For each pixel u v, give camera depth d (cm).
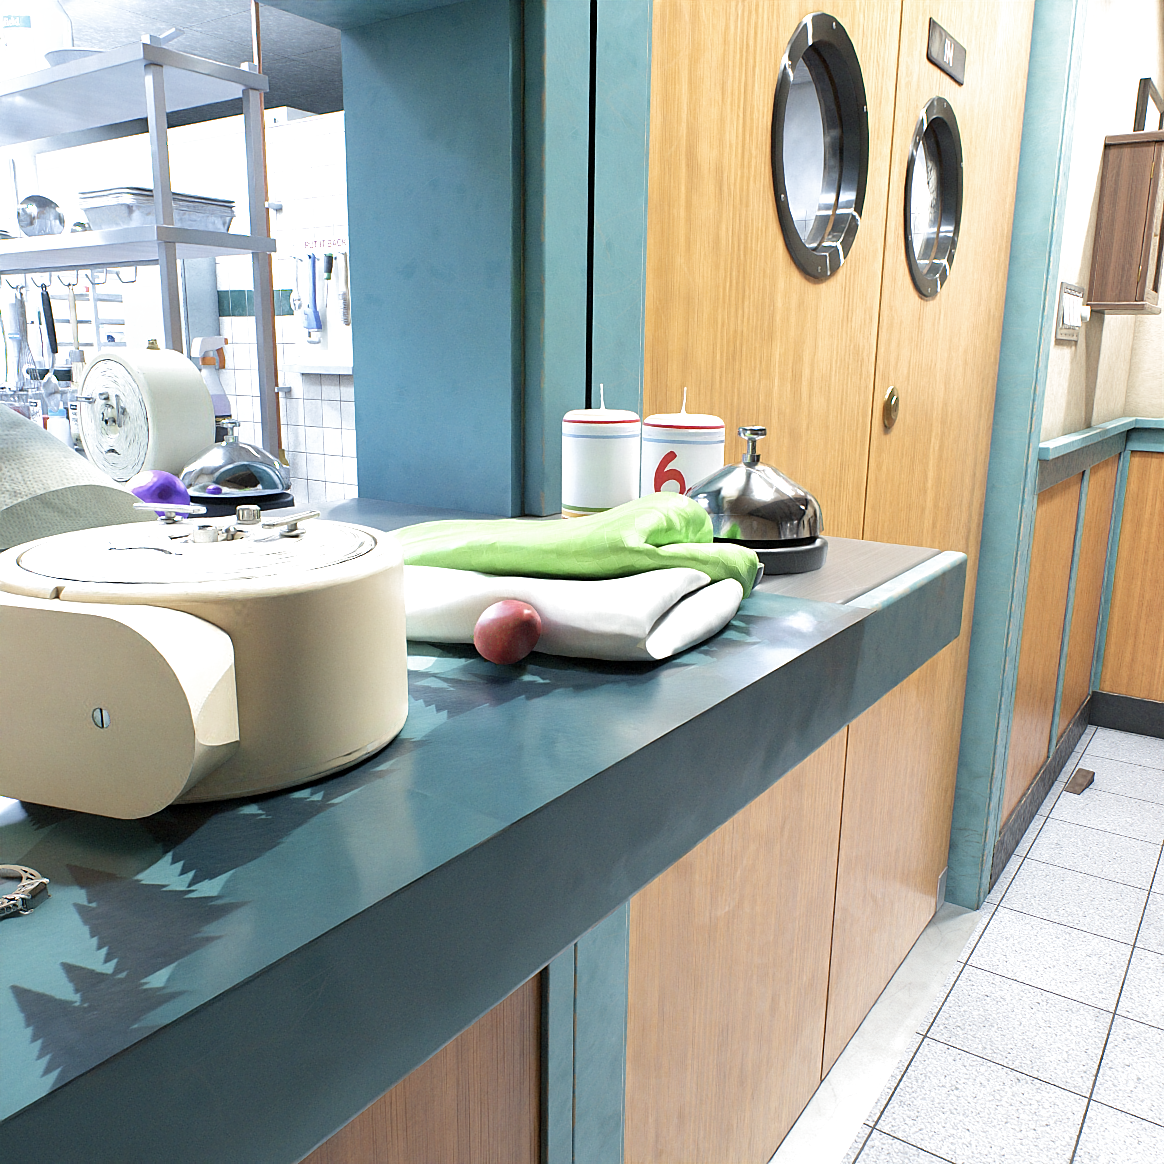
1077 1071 169.7
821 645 40.8
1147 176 222.4
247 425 428.1
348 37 69.5
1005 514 200.1
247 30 496.8
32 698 23.0
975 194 166.6
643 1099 110.7
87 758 22.9
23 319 228.6
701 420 59.2
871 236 130.8
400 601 28.6
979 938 208.4
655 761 30.5
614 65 68.3
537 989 77.8
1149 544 312.1
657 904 106.8
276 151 388.8
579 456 63.0
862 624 44.6
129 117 233.4
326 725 25.9
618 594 36.5
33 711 23.1
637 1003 106.2
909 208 140.4
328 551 27.4
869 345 135.7
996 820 220.8
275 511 69.9
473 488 70.2
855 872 163.9
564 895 27.3
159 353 78.9
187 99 215.8
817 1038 159.6
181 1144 17.8
